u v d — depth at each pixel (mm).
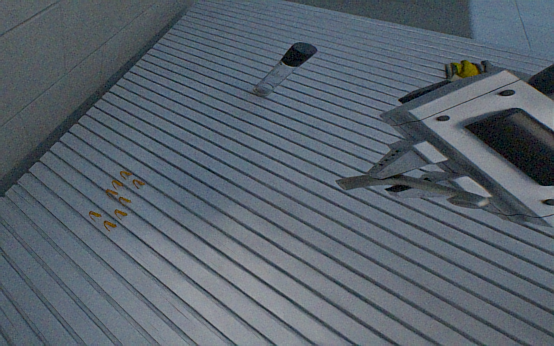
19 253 438
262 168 506
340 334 342
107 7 599
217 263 403
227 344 342
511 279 359
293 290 373
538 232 397
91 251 441
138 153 546
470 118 195
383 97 585
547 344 317
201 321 368
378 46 698
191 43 782
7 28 394
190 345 345
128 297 385
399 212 427
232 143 541
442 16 1910
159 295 383
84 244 449
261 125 564
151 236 437
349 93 601
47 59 527
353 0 2157
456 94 198
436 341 327
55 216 474
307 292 370
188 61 735
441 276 372
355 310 353
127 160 537
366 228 416
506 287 355
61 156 558
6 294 411
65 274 412
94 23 594
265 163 505
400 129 226
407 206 436
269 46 739
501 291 352
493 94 189
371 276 375
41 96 594
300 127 552
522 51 639
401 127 224
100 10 582
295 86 630
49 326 371
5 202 500
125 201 481
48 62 536
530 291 349
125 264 413
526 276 360
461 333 334
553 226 175
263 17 839
